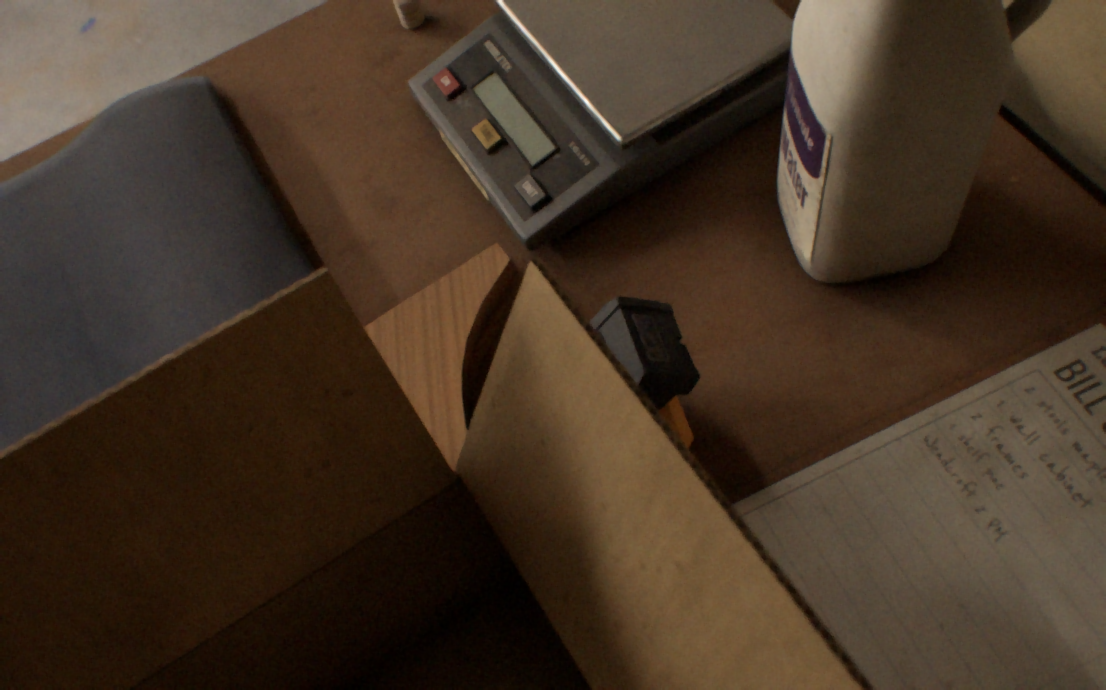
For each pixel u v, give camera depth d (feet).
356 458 1.343
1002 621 1.735
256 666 1.559
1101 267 2.046
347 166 2.494
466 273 2.131
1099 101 2.112
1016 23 1.707
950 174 1.815
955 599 1.764
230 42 7.179
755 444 1.977
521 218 2.239
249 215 2.351
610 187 2.222
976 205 2.161
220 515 1.295
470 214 2.363
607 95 2.213
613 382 1.066
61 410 2.239
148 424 1.188
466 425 1.959
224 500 1.286
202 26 7.307
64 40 7.464
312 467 1.320
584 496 1.164
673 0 2.319
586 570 1.199
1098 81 2.087
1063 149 2.282
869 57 1.591
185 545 1.294
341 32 2.728
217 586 1.349
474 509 1.563
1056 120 2.255
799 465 1.929
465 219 2.359
